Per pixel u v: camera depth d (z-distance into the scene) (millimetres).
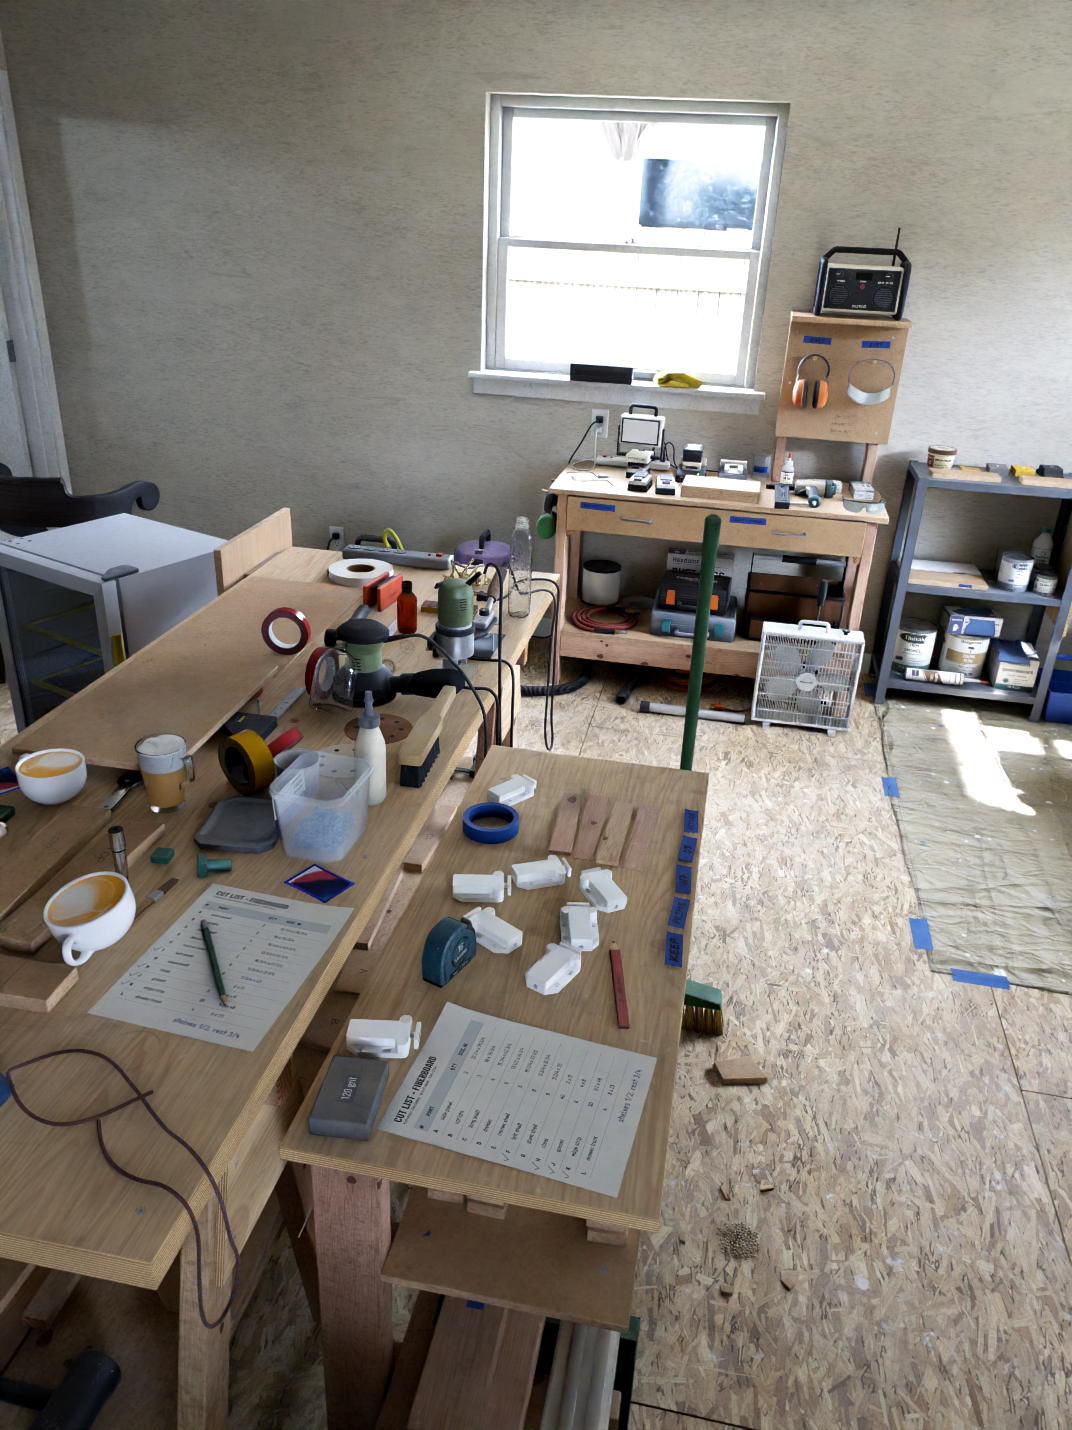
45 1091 1156
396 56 3947
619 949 1502
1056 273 3832
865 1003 2641
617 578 4451
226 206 4284
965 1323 1891
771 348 4113
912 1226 2066
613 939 1533
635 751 3808
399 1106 1234
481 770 1970
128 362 4634
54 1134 1105
